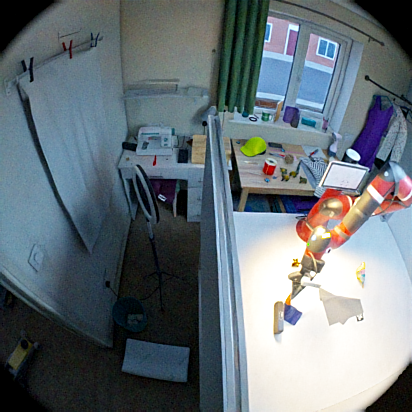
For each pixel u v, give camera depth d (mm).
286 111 2116
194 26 1416
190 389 1366
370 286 1096
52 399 1055
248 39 1379
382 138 1807
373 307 999
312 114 2251
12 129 553
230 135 2250
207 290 715
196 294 1936
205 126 2168
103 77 1319
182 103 1974
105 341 1411
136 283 1958
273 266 1195
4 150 530
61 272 967
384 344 825
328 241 814
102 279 1558
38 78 574
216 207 582
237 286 446
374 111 1715
